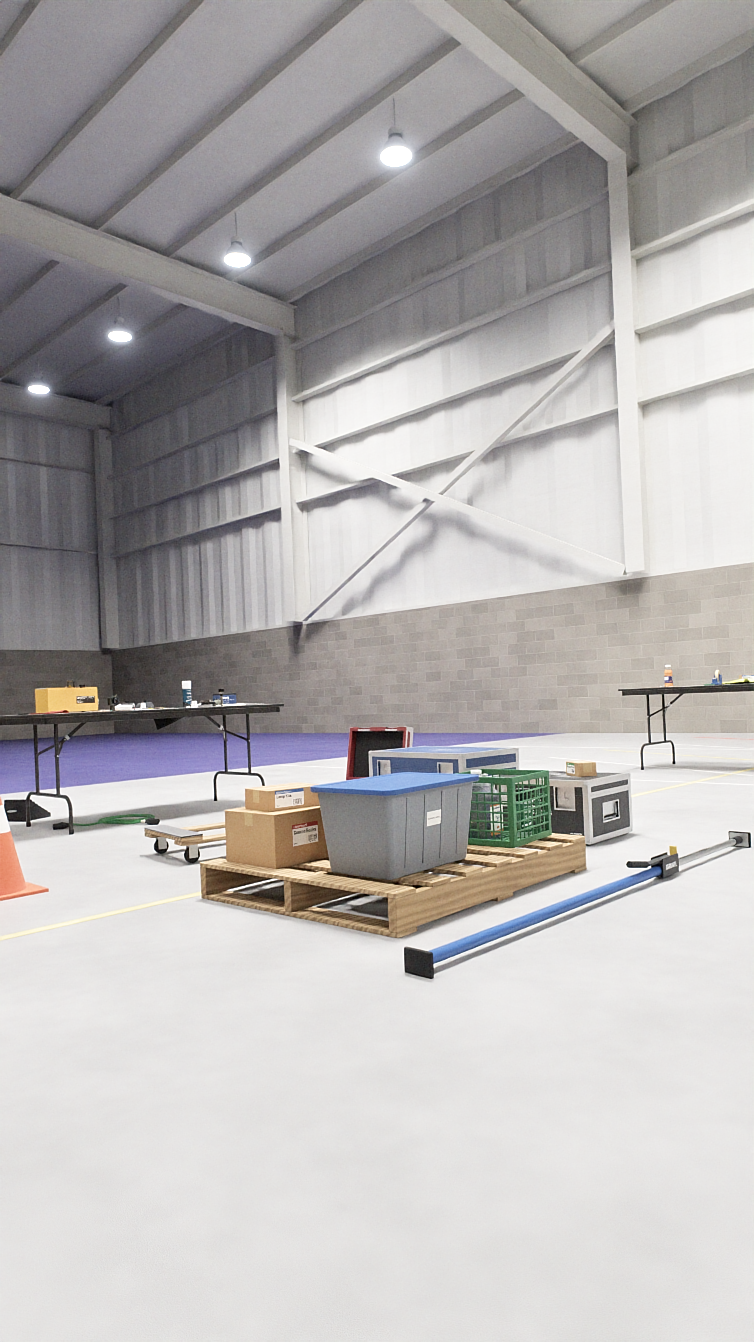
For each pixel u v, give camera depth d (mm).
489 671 15972
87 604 25629
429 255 16919
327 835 3058
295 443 19200
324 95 13161
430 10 10481
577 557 14751
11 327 20647
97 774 9924
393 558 17845
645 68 12872
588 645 14494
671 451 13510
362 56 12393
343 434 18491
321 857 3338
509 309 15465
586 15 11811
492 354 15952
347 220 16631
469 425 16316
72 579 25372
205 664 22488
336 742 14921
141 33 11800
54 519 25003
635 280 13819
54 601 24911
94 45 11978
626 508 13544
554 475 15019
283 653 20212
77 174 14850
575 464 14749
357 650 18446
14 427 24271
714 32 12216
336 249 17687
